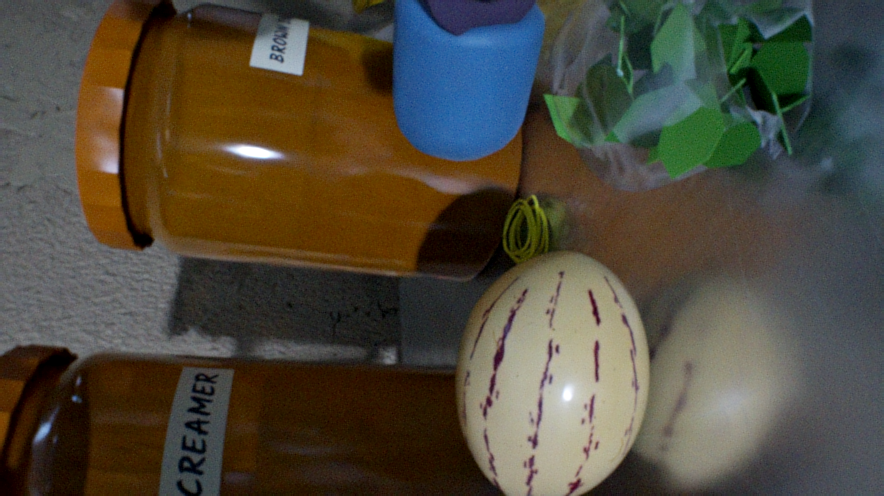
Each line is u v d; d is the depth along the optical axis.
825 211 0.127
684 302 0.173
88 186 0.239
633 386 0.157
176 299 0.611
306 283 0.688
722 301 0.158
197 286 0.631
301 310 0.663
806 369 0.127
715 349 0.158
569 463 0.155
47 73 0.735
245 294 0.648
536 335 0.154
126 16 0.239
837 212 0.123
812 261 0.129
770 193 0.144
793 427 0.128
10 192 0.605
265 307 0.647
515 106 0.068
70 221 0.616
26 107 0.685
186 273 0.636
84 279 0.582
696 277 0.169
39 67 0.736
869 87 0.116
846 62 0.122
